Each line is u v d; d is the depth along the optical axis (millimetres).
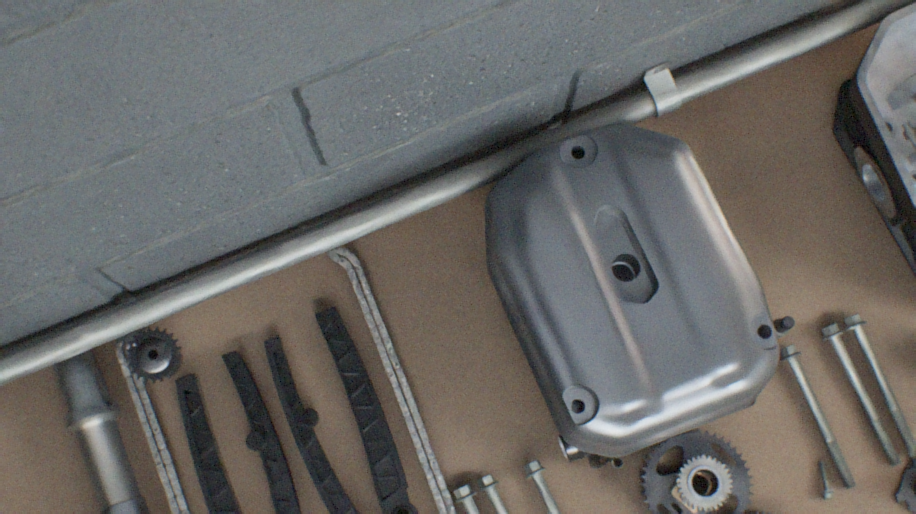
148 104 731
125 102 716
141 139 776
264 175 937
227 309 1147
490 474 1102
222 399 1130
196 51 691
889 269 1151
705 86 1106
